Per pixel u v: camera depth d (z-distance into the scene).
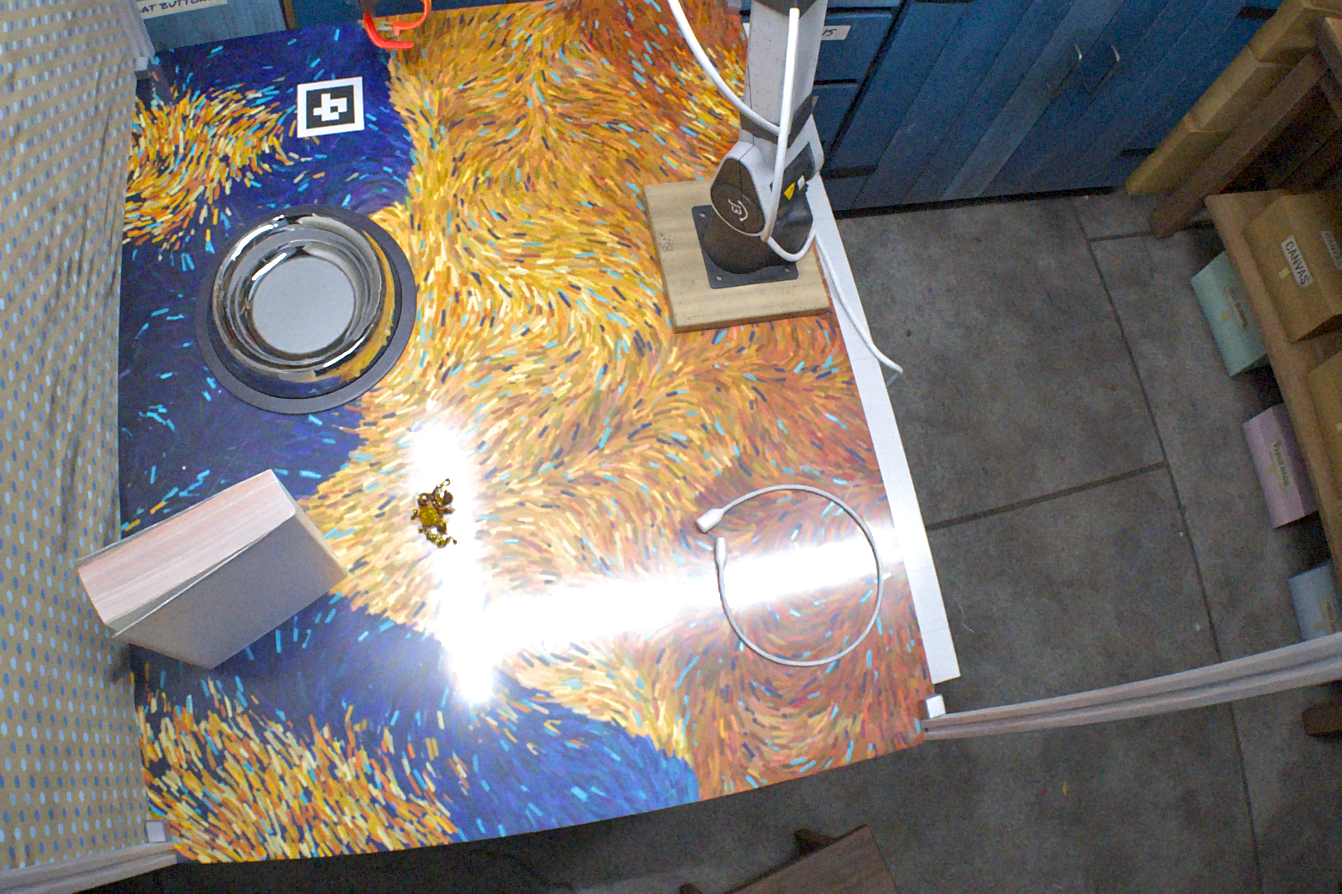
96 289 0.810
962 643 1.737
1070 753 1.658
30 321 0.647
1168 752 1.667
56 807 0.522
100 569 0.559
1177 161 2.100
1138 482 1.915
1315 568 1.780
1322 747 1.683
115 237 0.880
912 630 0.831
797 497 0.873
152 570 0.564
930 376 1.963
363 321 0.867
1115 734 1.679
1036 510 1.865
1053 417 1.956
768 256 0.920
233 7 1.150
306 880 1.438
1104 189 2.228
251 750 0.727
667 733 0.774
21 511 0.584
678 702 0.786
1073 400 1.979
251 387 0.854
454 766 0.744
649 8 1.093
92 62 0.828
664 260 0.936
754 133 0.766
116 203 0.891
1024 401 1.964
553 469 0.860
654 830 1.546
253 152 0.960
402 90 1.009
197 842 0.686
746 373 0.917
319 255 0.918
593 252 0.953
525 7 1.074
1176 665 1.748
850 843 1.330
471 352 0.897
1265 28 1.697
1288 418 1.891
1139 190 2.217
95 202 0.825
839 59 1.525
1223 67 1.710
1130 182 2.223
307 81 1.003
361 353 0.857
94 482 0.742
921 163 1.890
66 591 0.637
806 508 0.869
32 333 0.648
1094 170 2.056
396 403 0.868
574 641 0.799
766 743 0.778
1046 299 2.077
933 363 1.977
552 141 1.001
